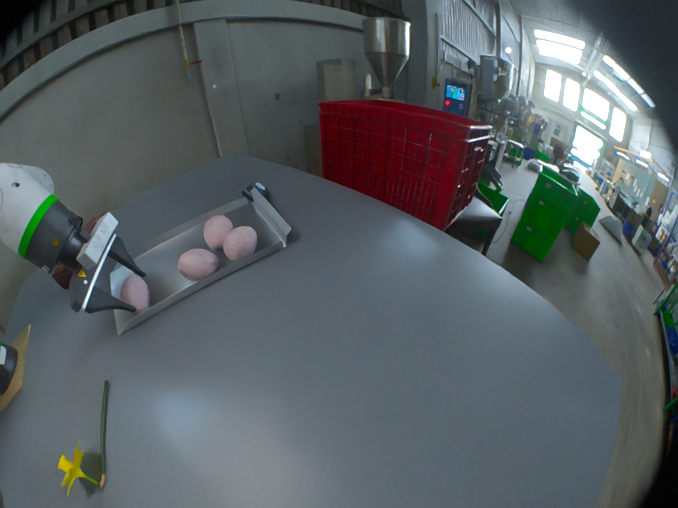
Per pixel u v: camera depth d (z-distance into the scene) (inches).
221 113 47.61
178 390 10.85
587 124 185.64
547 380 8.61
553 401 7.70
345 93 49.60
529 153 160.96
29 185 5.33
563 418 6.81
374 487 7.41
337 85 46.51
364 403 9.97
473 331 11.65
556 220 47.92
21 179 4.74
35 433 7.46
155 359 12.12
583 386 7.37
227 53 36.37
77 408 9.58
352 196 22.68
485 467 6.85
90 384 10.83
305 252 17.21
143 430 9.25
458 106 54.05
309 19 37.66
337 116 28.31
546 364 9.24
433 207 26.70
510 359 10.08
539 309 11.82
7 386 8.93
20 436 6.70
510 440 7.30
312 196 23.20
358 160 31.48
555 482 4.67
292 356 11.89
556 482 4.64
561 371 8.62
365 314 13.22
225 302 14.65
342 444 8.84
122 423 9.38
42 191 6.26
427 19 43.60
